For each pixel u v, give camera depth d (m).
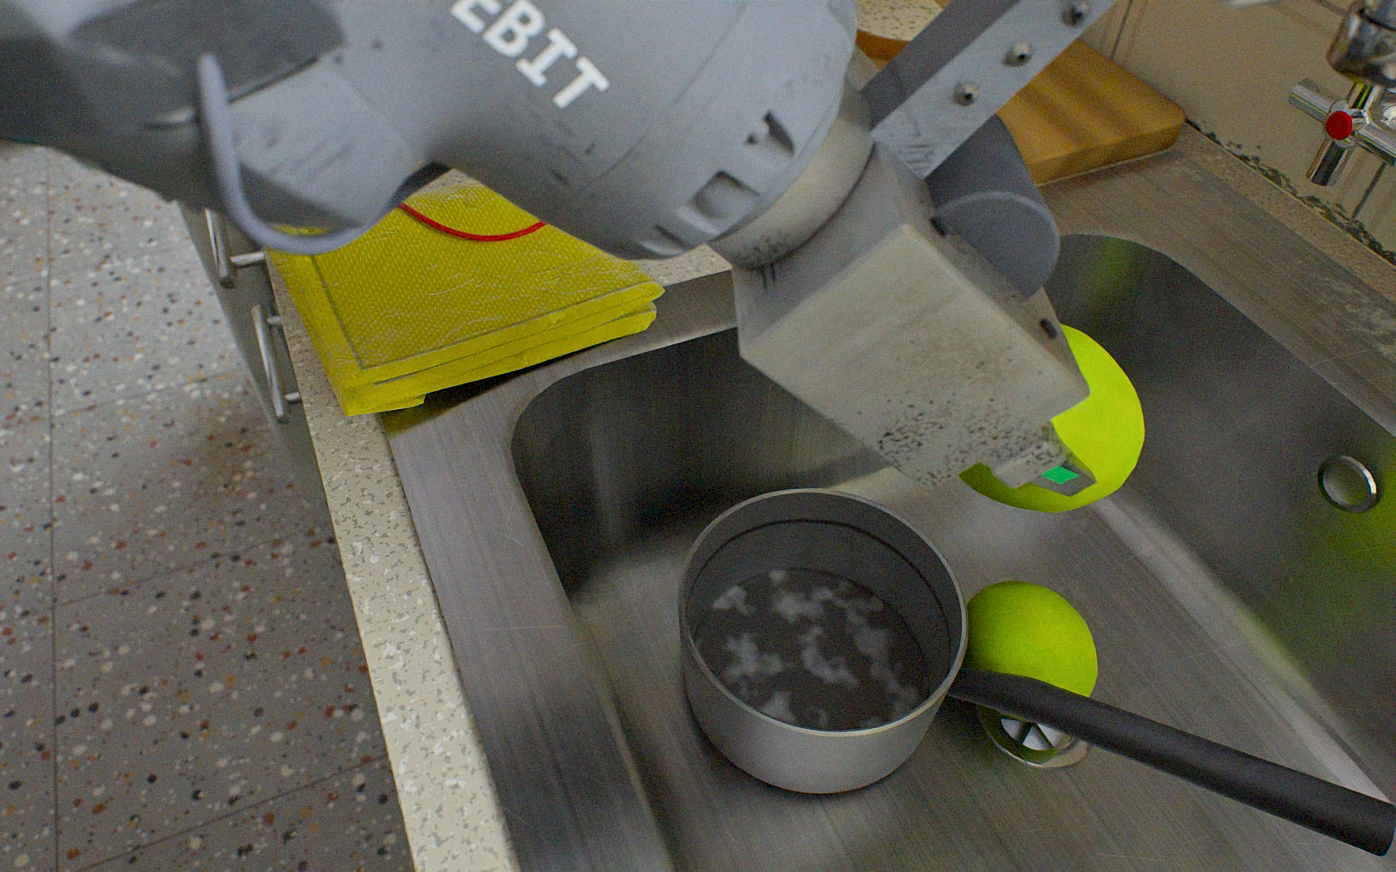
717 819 0.485
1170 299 0.555
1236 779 0.416
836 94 0.241
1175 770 0.426
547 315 0.486
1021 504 0.350
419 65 0.195
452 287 0.502
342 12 0.179
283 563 1.479
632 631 0.554
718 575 0.548
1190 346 0.551
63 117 0.163
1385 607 0.483
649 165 0.225
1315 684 0.524
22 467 1.595
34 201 2.087
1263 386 0.515
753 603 0.564
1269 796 0.410
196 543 1.501
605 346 0.484
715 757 0.506
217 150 0.174
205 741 1.289
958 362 0.269
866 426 0.285
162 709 1.318
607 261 0.517
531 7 0.194
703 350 0.502
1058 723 0.445
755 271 0.281
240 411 1.688
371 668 0.366
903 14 0.673
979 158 0.276
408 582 0.392
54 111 0.162
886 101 0.267
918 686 0.531
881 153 0.263
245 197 0.195
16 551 1.484
